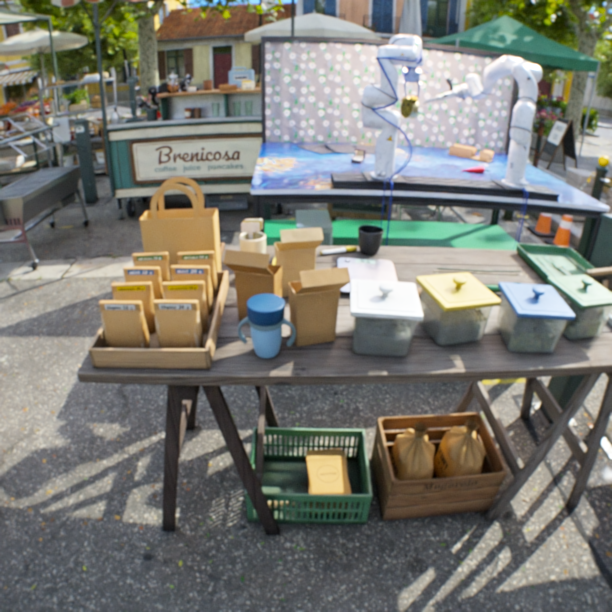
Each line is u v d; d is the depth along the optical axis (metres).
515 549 1.300
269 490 1.555
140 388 2.036
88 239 3.703
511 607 1.127
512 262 1.444
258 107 3.778
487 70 1.942
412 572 1.264
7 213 2.968
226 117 3.649
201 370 0.942
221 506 1.496
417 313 0.917
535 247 1.510
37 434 1.740
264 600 1.193
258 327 0.926
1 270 3.206
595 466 1.575
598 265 1.466
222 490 1.557
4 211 2.960
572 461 1.611
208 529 1.411
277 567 1.294
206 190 3.987
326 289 0.939
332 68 2.814
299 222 2.751
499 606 1.134
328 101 2.939
